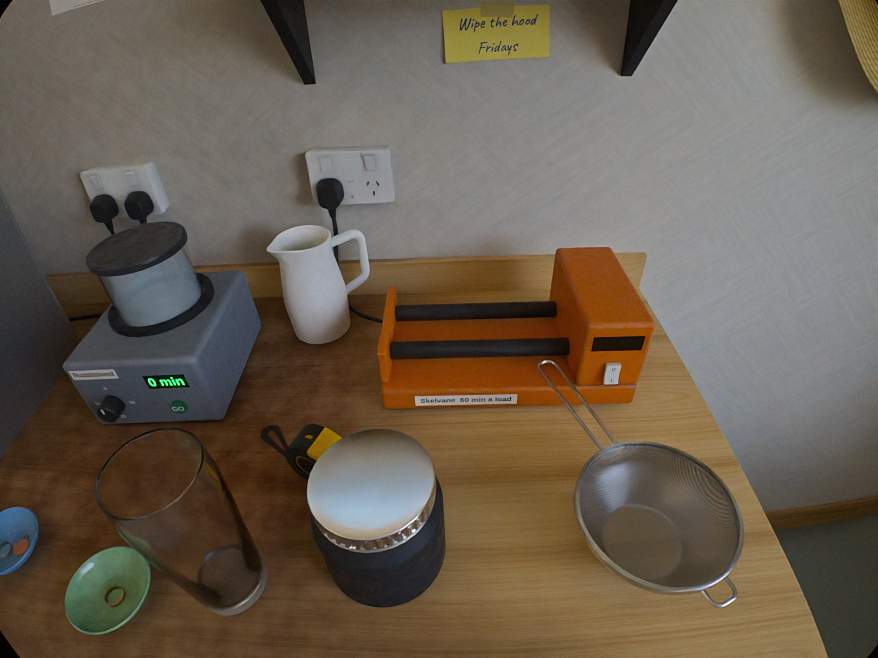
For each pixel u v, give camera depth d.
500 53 0.555
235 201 0.676
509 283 0.747
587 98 0.589
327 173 0.626
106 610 0.366
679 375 0.589
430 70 0.570
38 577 0.387
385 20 0.534
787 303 0.790
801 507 1.232
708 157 0.633
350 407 0.565
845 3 0.439
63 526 0.435
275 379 0.608
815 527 1.285
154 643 0.351
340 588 0.383
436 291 0.756
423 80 0.577
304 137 0.620
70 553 0.411
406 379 0.544
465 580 0.398
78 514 0.447
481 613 0.375
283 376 0.612
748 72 0.560
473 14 0.529
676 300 0.787
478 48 0.552
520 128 0.614
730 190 0.663
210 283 0.582
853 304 0.790
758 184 0.655
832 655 0.980
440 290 0.755
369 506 0.332
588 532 0.367
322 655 0.350
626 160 0.639
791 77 0.559
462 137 0.622
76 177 0.644
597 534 0.420
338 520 0.324
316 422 0.547
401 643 0.357
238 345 0.594
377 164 0.618
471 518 0.445
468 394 0.531
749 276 0.756
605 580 0.391
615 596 0.380
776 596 0.364
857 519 1.284
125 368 0.480
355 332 0.682
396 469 0.357
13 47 0.518
